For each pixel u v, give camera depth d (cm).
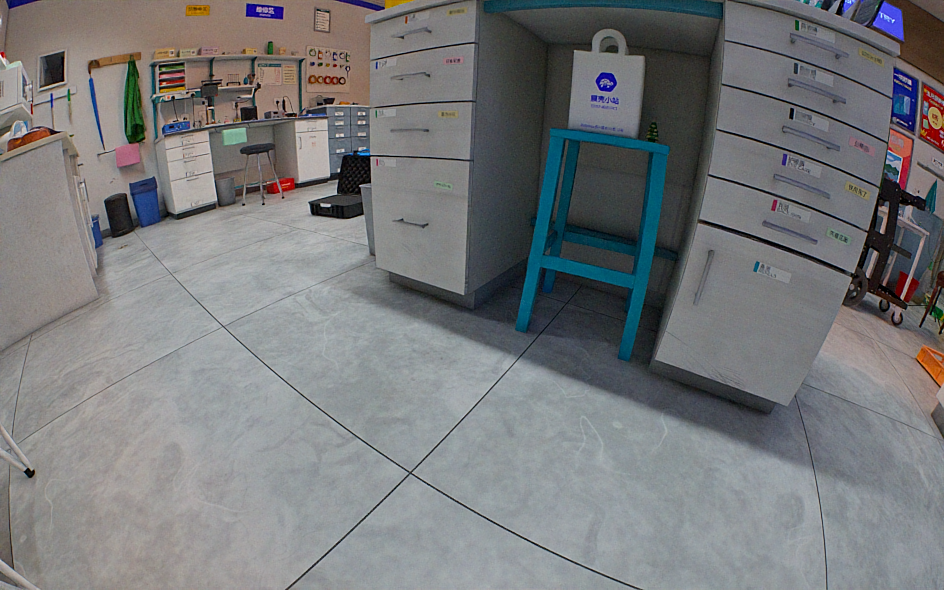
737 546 39.2
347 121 359.8
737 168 49.1
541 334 96.6
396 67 79.3
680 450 59.3
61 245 83.3
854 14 20.1
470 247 93.9
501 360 85.4
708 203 55.2
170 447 51.9
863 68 24.2
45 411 47.9
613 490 52.6
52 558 21.9
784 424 62.1
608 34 57.5
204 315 97.6
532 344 92.0
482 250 100.1
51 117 120.2
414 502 50.6
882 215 154.4
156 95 189.6
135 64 162.5
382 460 57.6
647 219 70.8
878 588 20.0
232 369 75.6
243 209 249.6
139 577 28.4
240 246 161.1
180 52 191.7
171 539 36.2
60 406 51.3
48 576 18.7
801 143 39.4
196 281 121.5
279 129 314.7
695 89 76.5
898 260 173.7
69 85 122.1
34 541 21.8
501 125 87.1
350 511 48.0
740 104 43.5
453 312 105.7
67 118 134.6
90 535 29.9
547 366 83.7
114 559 28.8
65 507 31.4
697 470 54.5
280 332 91.6
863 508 35.9
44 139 60.1
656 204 68.5
